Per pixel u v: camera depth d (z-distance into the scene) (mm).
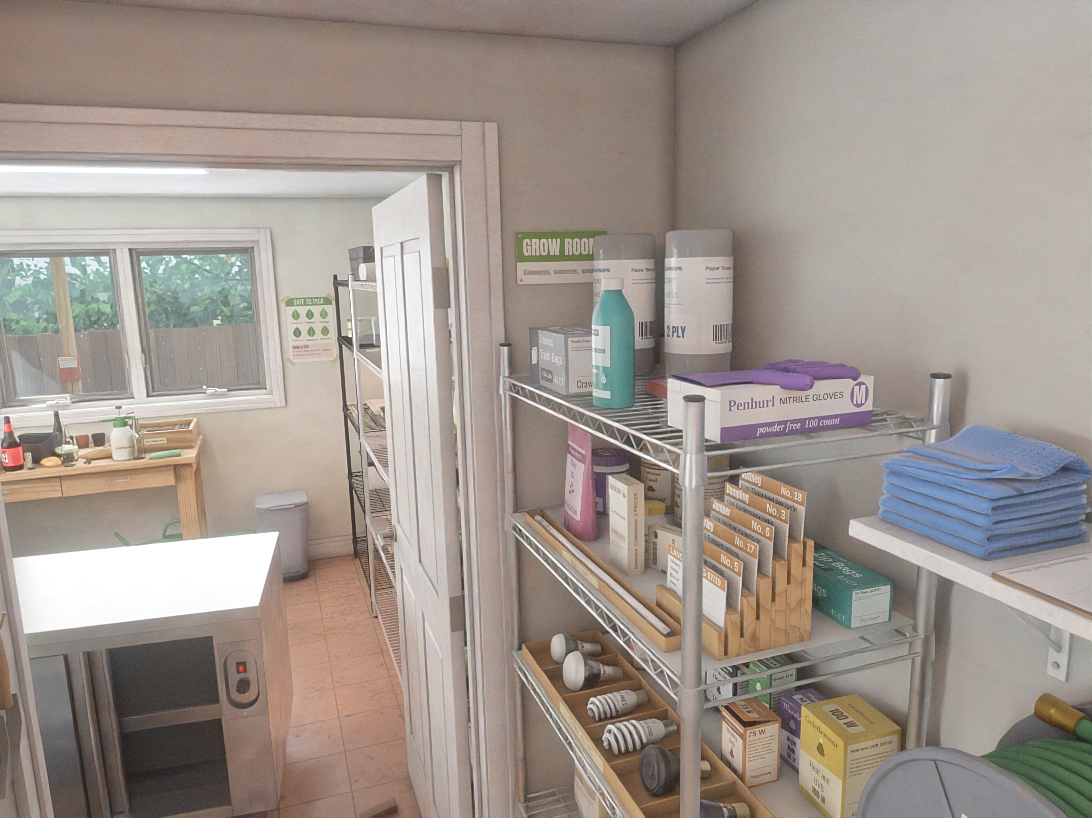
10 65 1275
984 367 1005
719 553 1060
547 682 1523
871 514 1222
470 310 1593
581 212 1651
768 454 1466
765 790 1234
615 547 1334
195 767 2620
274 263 4668
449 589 1830
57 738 2271
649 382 1320
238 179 3707
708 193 1584
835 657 1023
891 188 1126
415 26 1469
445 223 3842
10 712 1315
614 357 1167
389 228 2187
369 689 3440
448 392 1751
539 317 1658
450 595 1834
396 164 1535
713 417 953
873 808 901
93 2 1297
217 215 4520
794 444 943
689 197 1654
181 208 4451
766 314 1434
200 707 2453
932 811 816
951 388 1057
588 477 1442
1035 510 802
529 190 1605
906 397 1134
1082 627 662
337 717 3230
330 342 4852
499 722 1774
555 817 1730
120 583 2533
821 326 1295
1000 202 963
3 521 1438
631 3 1373
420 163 1530
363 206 4788
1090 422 880
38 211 4219
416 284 1885
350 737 3088
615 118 1643
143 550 2836
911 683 1100
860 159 1179
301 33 1413
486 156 1546
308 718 3228
